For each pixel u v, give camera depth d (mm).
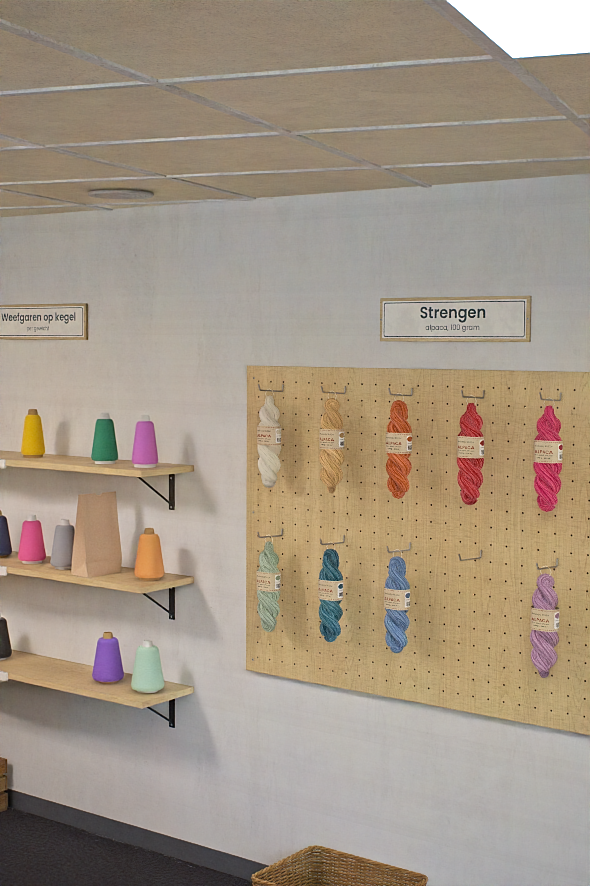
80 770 5042
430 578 4049
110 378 4830
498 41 2048
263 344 4411
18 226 5068
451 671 4025
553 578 3737
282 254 4343
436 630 4047
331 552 4157
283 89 2496
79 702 5023
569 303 3762
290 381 4317
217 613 4596
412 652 4103
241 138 3101
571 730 3803
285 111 2734
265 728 4501
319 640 4309
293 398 4314
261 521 4421
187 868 4677
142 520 4778
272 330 4385
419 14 1920
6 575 4832
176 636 4714
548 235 3788
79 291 4897
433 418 4010
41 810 5176
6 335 5124
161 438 4701
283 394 4336
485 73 2337
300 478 4316
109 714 4933
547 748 3884
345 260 4200
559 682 3816
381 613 4161
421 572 4067
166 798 4788
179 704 4725
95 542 4650
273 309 4378
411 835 4180
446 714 4079
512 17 1896
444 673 4040
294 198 4302
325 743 4356
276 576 4292
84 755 5024
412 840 4179
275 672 4423
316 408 4262
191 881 4564
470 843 4056
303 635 4346
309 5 1872
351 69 2279
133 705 4495
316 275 4269
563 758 3856
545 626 3720
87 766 5018
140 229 4702
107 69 2321
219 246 4496
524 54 2139
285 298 4346
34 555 4879
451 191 3963
